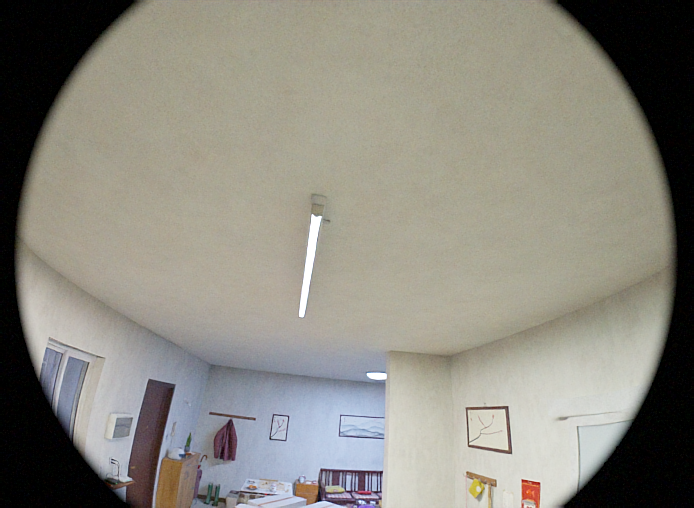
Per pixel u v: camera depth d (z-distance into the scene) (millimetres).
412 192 882
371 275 1437
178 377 4415
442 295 1600
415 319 2033
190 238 1240
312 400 6223
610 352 1393
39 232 1299
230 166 838
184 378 4683
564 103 572
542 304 1626
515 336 2202
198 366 5364
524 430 1897
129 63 554
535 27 447
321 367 4834
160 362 3729
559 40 456
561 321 1785
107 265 1608
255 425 5785
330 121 683
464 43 498
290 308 2023
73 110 652
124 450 2839
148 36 503
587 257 1127
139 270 1629
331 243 1189
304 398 6213
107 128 717
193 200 996
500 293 1520
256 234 1170
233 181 896
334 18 481
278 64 565
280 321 2359
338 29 498
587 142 649
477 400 2522
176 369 4308
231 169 849
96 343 2355
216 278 1631
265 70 577
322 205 917
